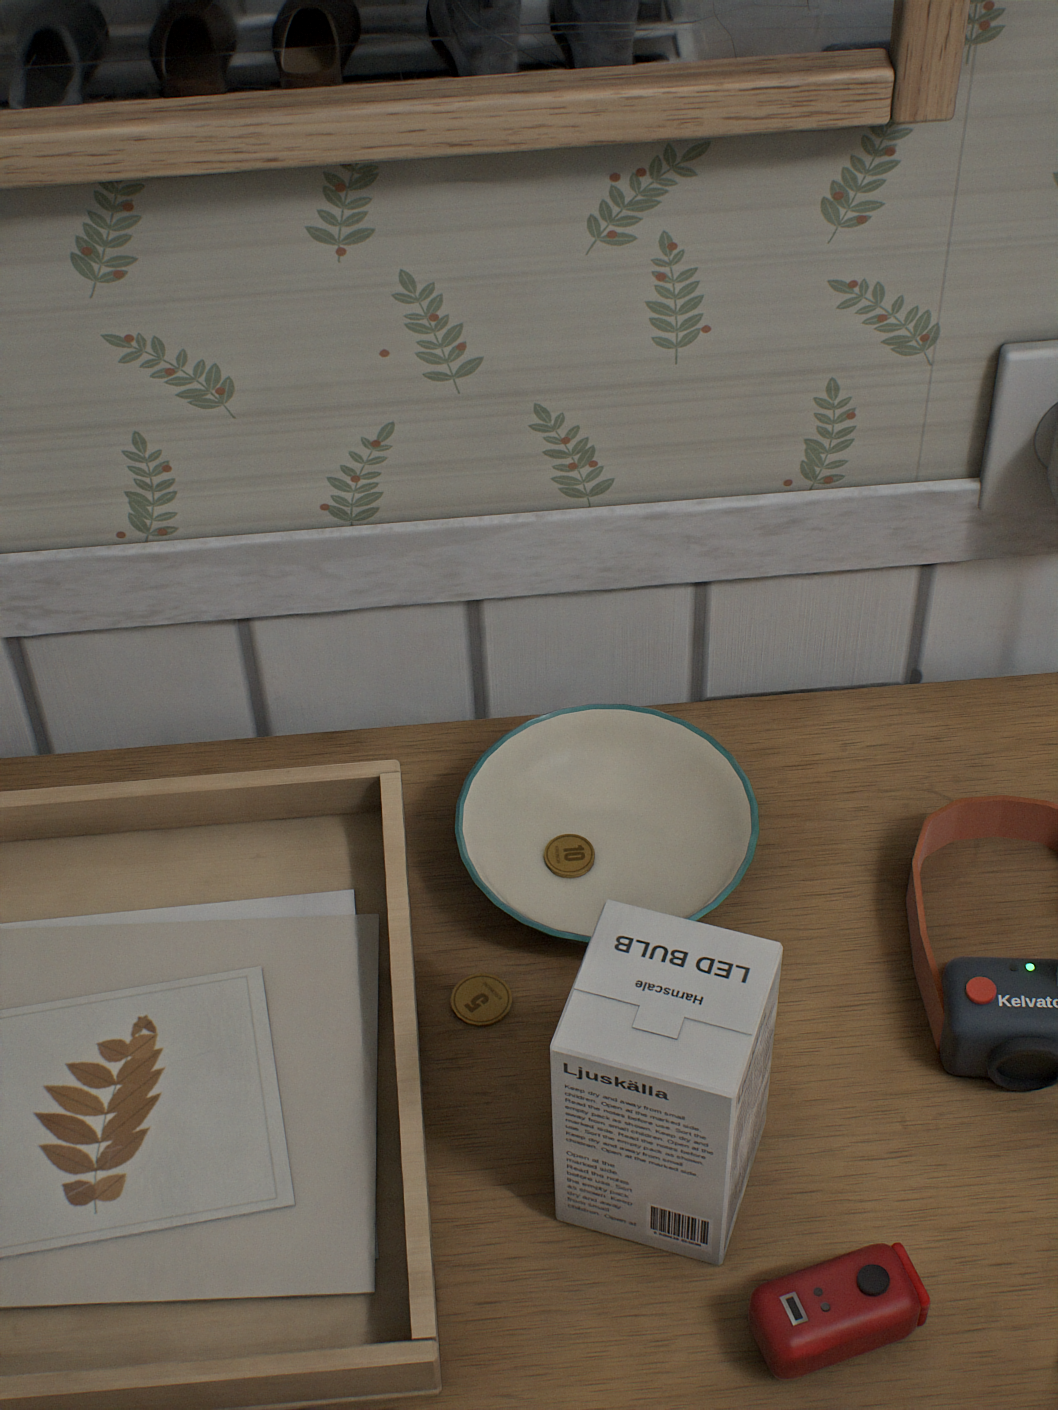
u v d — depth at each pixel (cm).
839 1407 77.9
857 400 89.0
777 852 93.5
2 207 78.9
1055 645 100.8
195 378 85.4
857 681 101.5
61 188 78.5
